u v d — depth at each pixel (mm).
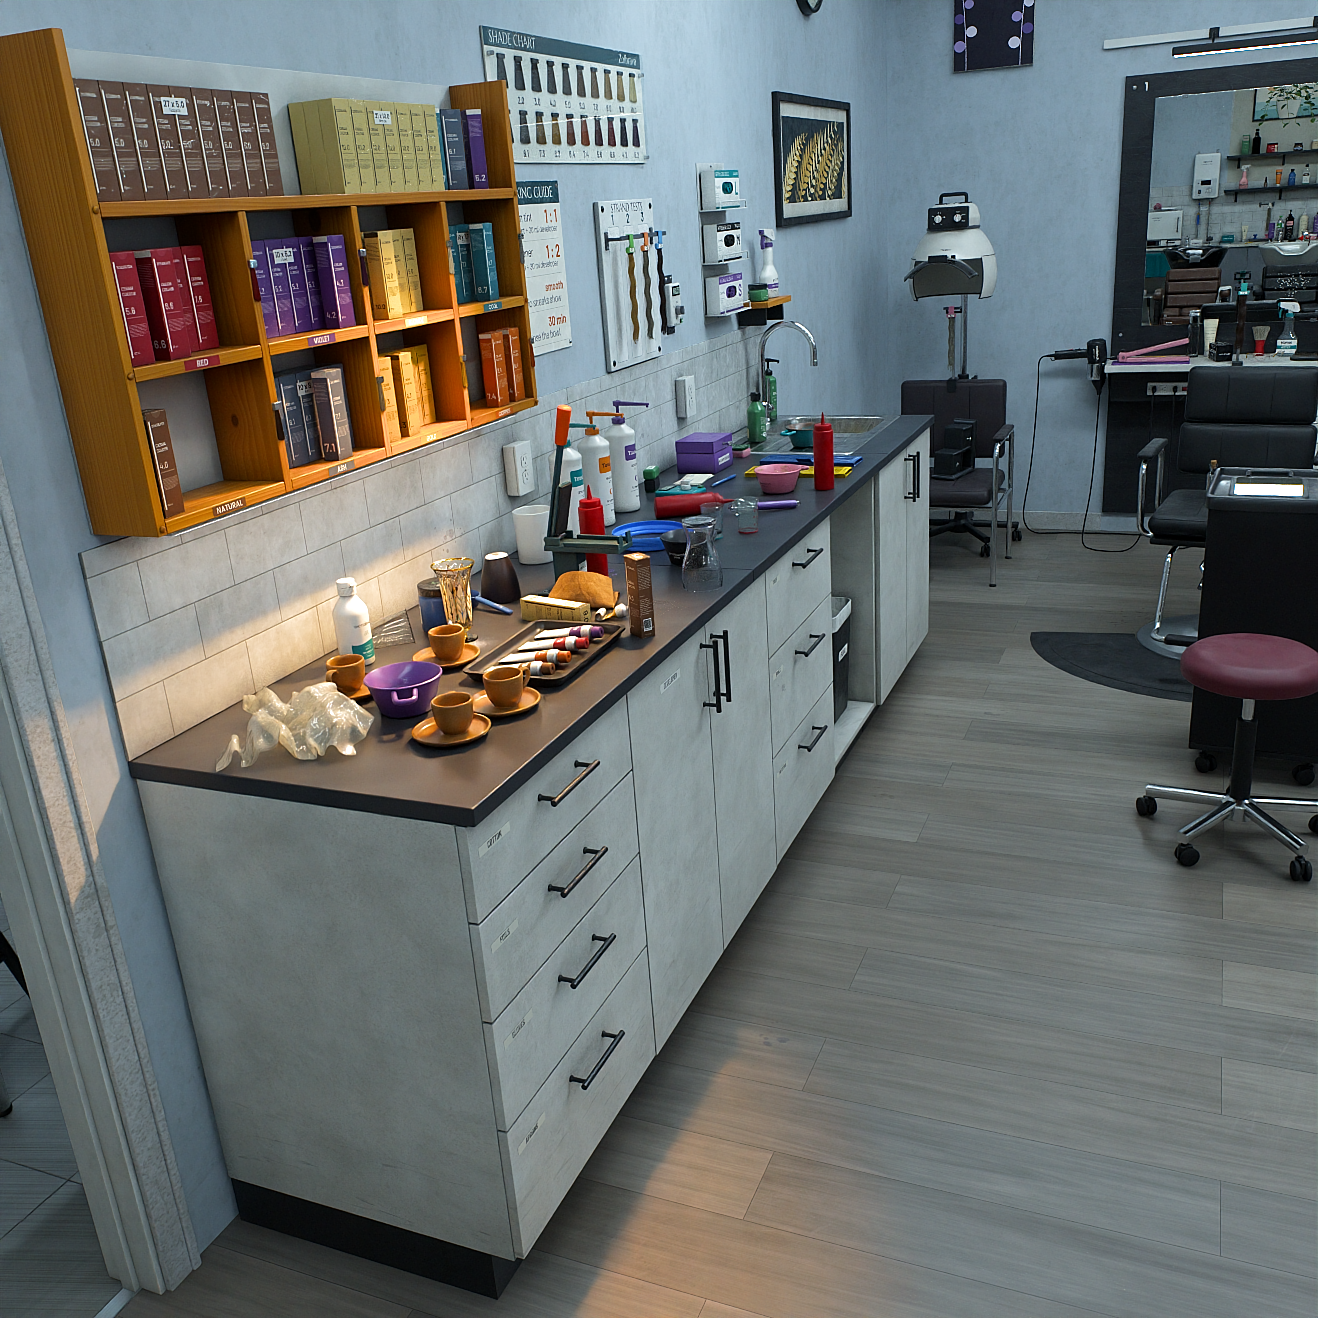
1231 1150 2288
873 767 3911
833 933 3050
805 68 4854
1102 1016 2678
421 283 2503
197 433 2062
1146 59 5557
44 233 1721
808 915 3134
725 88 4106
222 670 2155
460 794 1784
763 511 3268
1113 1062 2537
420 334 2544
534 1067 2006
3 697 1769
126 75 1875
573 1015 2126
